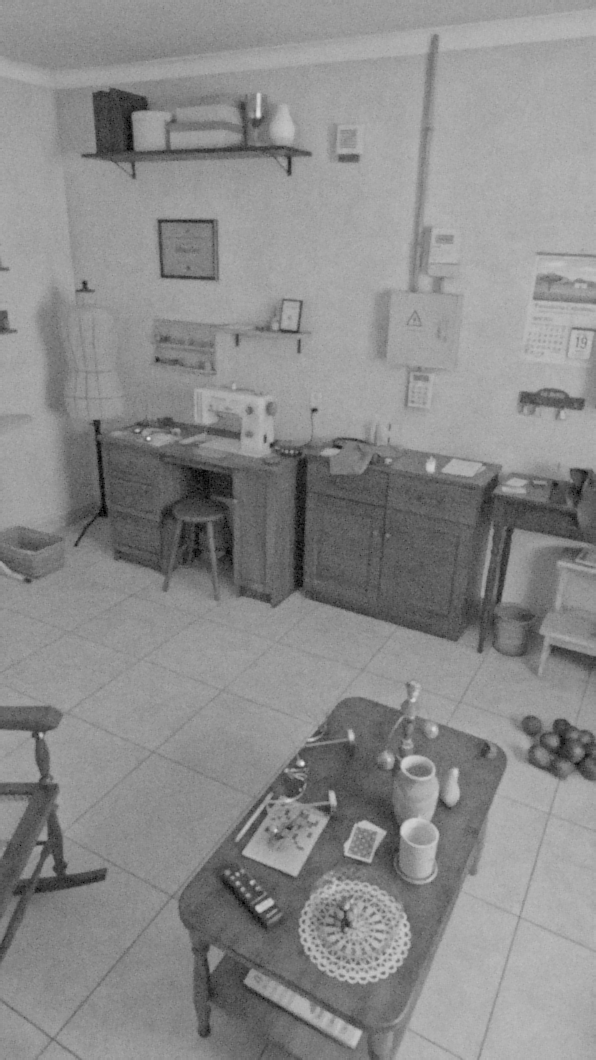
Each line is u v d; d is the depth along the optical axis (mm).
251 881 1496
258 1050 1619
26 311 3888
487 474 3074
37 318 3963
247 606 3580
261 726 2699
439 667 3110
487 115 2790
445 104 2852
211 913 1447
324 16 2625
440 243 2980
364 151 3070
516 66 2687
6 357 3837
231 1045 1628
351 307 3336
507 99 2738
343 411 3539
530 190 2802
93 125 3713
